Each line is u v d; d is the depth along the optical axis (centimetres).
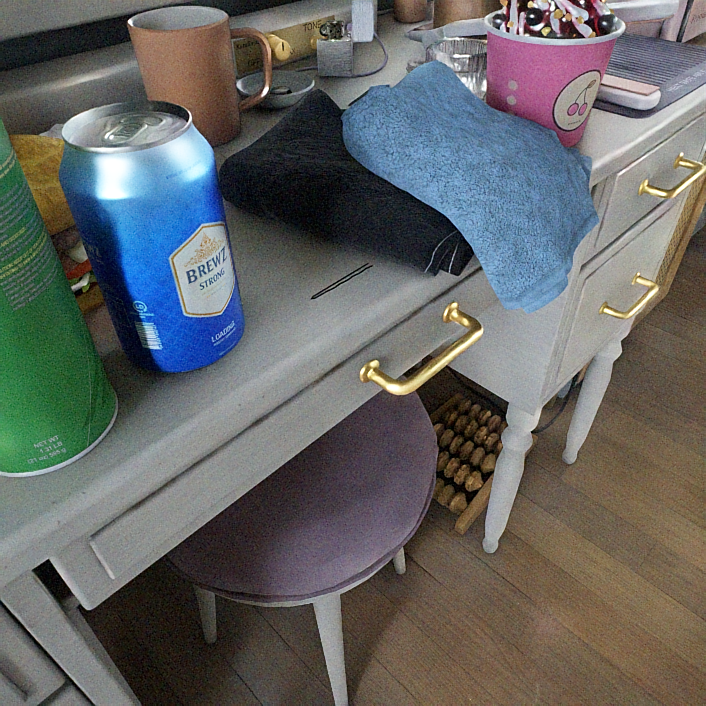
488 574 102.5
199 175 24.9
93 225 24.7
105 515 26.8
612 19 44.4
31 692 31.9
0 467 26.0
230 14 73.0
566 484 115.8
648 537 107.1
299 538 57.9
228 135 53.0
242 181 41.1
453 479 117.3
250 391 30.5
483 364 79.8
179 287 26.8
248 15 69.8
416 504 63.3
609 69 65.9
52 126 54.6
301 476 63.4
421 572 103.0
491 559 104.5
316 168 39.9
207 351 29.8
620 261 71.8
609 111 56.9
